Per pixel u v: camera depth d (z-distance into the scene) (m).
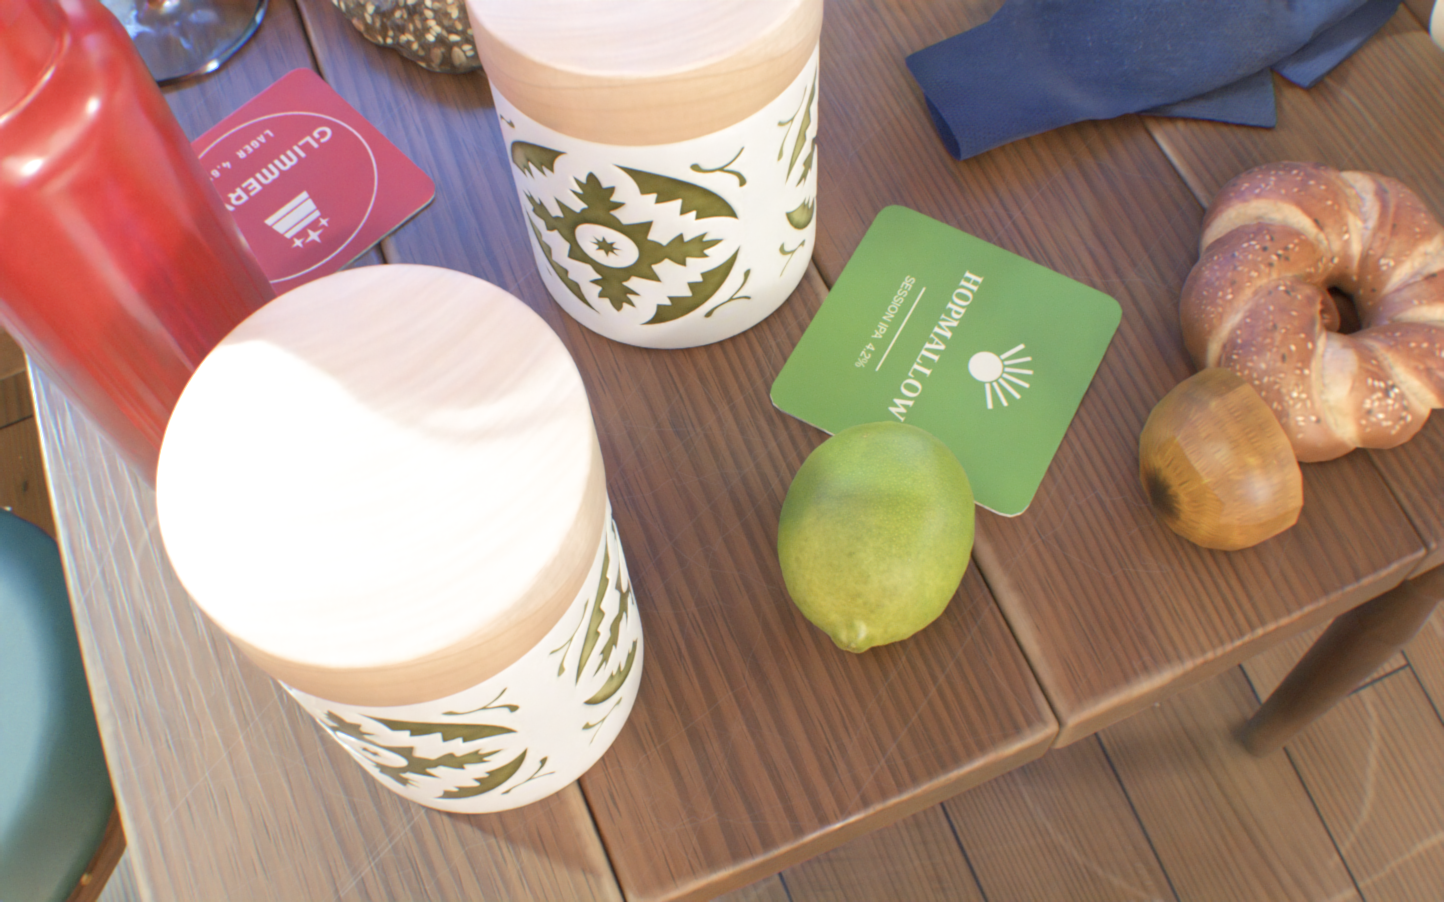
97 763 0.747
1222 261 0.465
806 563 0.414
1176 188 0.519
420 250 0.522
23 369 1.373
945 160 0.529
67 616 0.779
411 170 0.537
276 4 0.584
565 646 0.354
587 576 0.347
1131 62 0.541
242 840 0.428
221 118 0.557
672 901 0.419
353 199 0.533
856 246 0.513
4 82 0.310
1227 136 0.529
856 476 0.412
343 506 0.321
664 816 0.427
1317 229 0.469
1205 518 0.422
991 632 0.447
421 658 0.306
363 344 0.340
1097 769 1.154
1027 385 0.484
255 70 0.567
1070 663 0.441
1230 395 0.419
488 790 0.408
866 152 0.532
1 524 0.812
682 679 0.446
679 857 0.421
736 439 0.482
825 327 0.497
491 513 0.318
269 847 0.427
